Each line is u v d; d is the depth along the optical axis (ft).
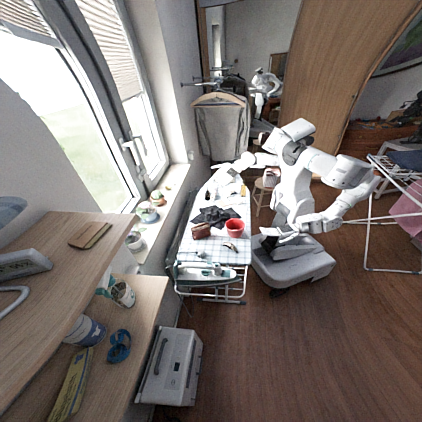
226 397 4.105
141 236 3.265
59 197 1.725
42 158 1.549
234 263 3.417
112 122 3.100
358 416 4.070
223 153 7.266
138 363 1.668
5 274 1.085
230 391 4.149
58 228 1.448
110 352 1.695
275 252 4.789
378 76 8.231
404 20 6.248
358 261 6.374
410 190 4.937
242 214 4.354
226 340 4.843
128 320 1.950
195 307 5.543
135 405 3.365
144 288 2.220
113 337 1.724
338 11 6.068
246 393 4.126
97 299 2.135
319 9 6.037
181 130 5.101
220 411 4.017
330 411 4.055
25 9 2.276
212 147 7.099
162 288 2.209
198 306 5.560
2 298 1.054
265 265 5.695
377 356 4.549
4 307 1.017
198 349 4.189
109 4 3.343
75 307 0.979
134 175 3.830
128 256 2.878
